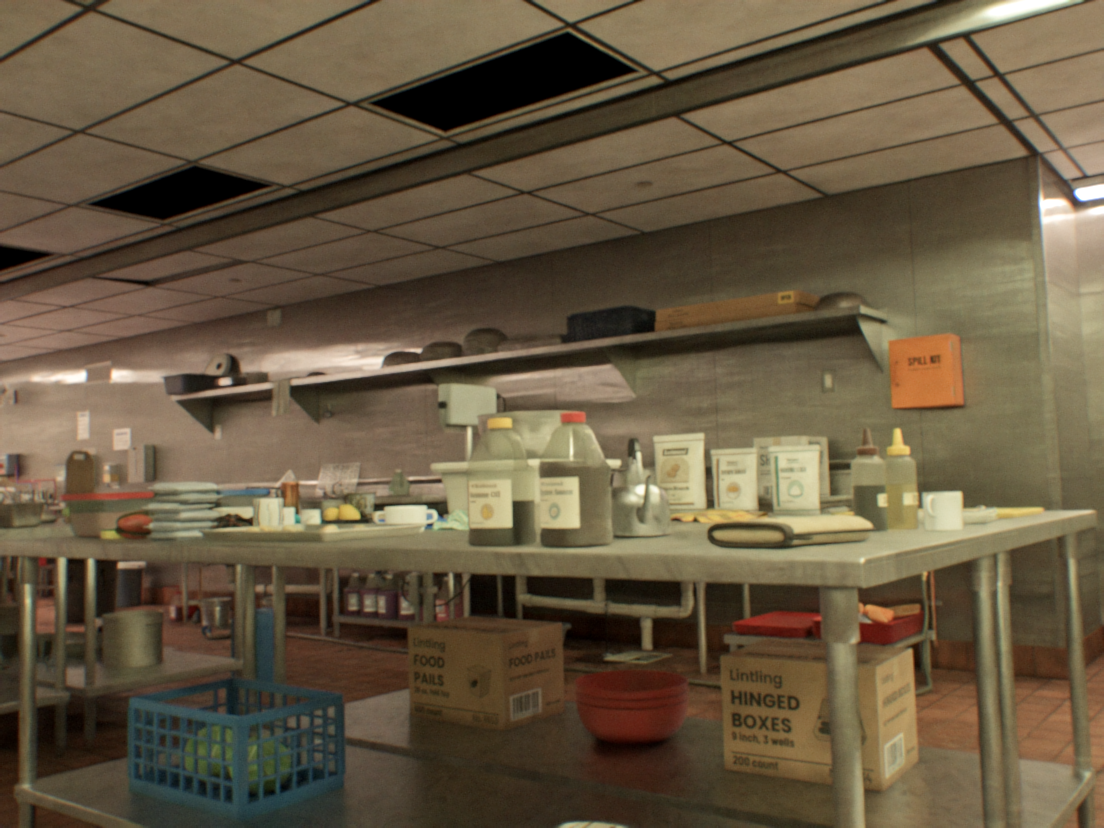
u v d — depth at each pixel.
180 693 2.829
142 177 5.587
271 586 8.032
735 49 4.144
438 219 6.099
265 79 4.314
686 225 6.404
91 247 7.099
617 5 3.736
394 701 3.737
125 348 10.257
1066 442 5.306
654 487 2.052
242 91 4.435
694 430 6.318
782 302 5.634
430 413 7.680
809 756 2.605
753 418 6.081
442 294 7.650
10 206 6.065
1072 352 5.584
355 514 2.908
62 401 10.968
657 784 2.616
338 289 8.130
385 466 7.949
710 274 6.292
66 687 4.259
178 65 4.146
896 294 5.594
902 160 5.223
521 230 6.412
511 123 4.920
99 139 4.978
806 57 4.092
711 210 6.078
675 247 6.448
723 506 3.123
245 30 3.853
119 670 4.582
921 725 4.177
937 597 5.403
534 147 4.919
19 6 3.612
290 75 4.278
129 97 4.464
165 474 9.750
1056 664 5.042
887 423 5.597
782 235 6.013
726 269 6.226
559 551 1.672
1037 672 5.093
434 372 7.273
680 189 5.624
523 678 3.323
